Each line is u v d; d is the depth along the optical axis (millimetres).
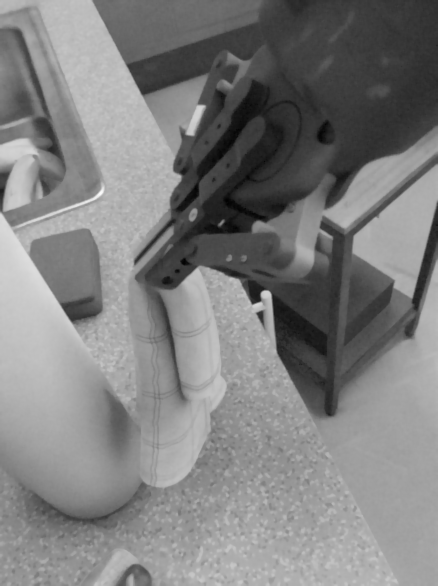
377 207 888
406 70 164
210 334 314
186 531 430
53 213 652
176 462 343
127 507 446
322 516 424
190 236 241
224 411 484
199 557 417
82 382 330
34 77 995
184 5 2138
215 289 562
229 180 214
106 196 663
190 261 229
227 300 553
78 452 354
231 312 544
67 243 580
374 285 1340
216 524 430
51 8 959
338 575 399
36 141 971
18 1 989
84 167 695
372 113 175
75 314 553
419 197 1825
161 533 431
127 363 524
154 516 439
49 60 852
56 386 305
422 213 1783
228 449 464
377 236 1751
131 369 520
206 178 226
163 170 678
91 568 422
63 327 307
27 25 929
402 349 1510
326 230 890
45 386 296
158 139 714
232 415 481
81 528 440
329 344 1149
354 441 1379
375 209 886
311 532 418
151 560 420
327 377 1268
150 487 453
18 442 313
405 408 1413
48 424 315
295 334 1405
